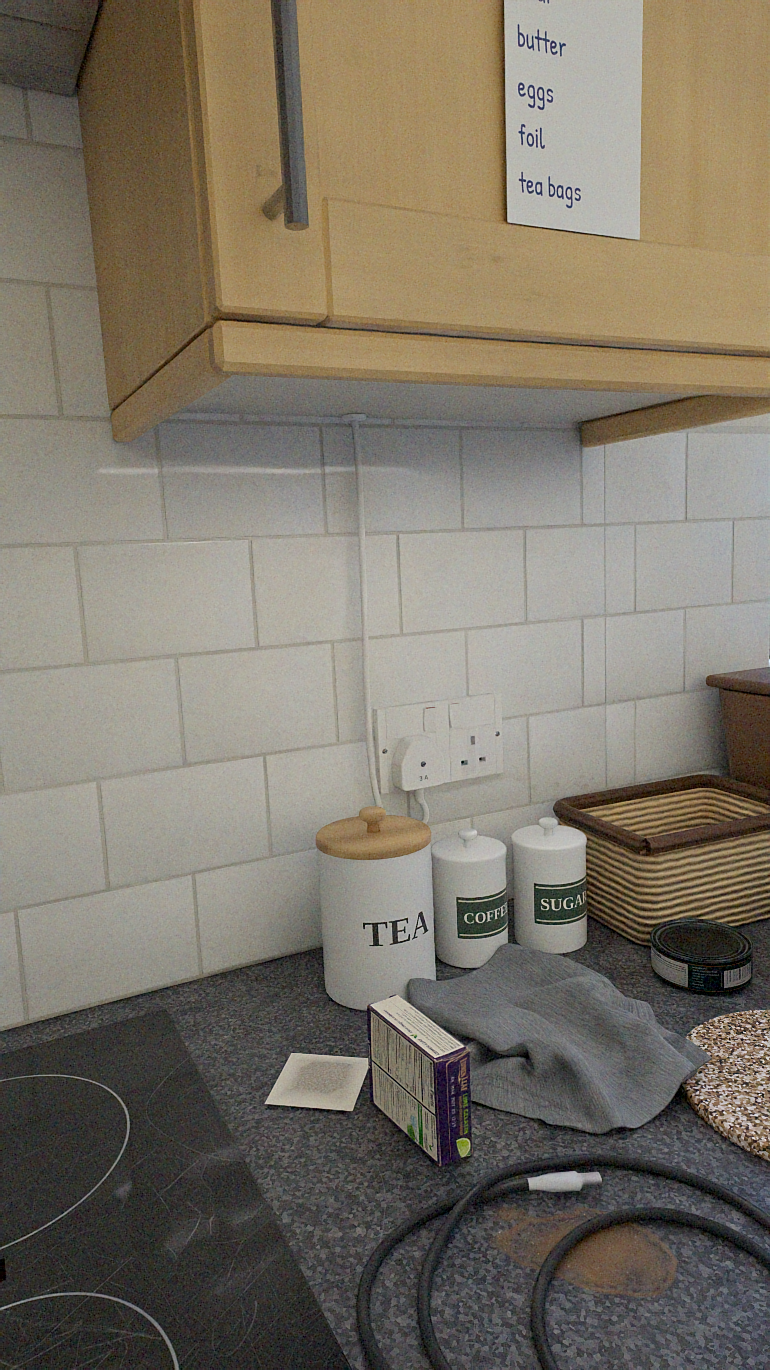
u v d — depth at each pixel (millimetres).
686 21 572
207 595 790
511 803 967
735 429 1048
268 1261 492
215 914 830
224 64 446
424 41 496
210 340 471
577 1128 594
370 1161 575
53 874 760
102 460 738
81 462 731
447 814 932
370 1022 621
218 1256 497
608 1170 558
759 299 621
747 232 616
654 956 793
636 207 565
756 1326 449
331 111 478
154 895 801
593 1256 493
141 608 766
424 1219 519
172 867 806
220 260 456
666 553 1023
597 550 978
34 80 672
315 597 836
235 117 451
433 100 503
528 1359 435
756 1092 613
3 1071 686
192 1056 703
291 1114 626
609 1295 469
